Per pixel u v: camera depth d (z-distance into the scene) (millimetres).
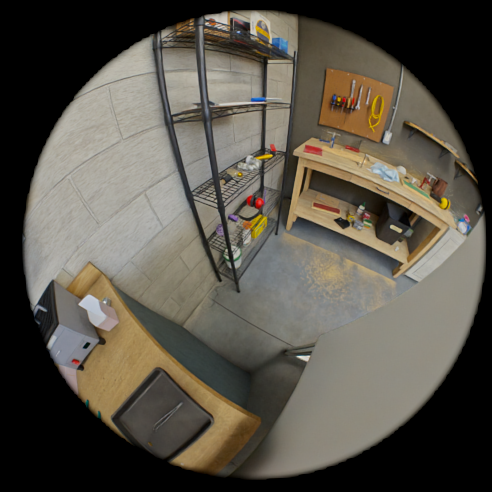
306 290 1311
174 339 537
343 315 1148
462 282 67
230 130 749
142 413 184
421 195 760
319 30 508
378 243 1303
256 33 286
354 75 740
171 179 587
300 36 640
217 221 1030
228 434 186
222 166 839
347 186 1591
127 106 284
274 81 818
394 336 146
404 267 1185
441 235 836
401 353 116
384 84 645
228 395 311
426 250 933
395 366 112
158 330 481
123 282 537
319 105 1140
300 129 1423
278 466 111
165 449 129
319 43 638
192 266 969
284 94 1018
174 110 433
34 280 168
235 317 1171
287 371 906
